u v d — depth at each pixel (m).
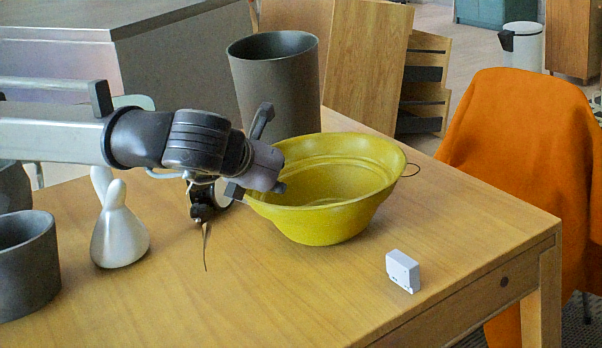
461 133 1.968
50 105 0.846
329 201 1.258
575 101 1.692
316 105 1.395
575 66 4.128
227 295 1.011
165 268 1.096
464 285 1.027
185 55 2.279
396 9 3.029
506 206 1.226
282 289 1.016
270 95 1.297
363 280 1.024
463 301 1.041
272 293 1.008
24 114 0.817
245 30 2.648
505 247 1.093
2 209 1.129
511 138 1.892
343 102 2.957
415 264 0.976
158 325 0.957
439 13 6.685
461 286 1.023
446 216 1.201
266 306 0.978
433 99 3.474
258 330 0.929
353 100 2.989
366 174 1.248
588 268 1.885
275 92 1.296
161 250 1.151
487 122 1.939
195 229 1.212
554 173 1.726
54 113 0.814
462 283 1.023
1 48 2.096
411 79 3.211
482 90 1.930
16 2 2.501
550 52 4.269
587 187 1.785
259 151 0.863
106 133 0.762
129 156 0.761
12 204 1.141
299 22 3.083
